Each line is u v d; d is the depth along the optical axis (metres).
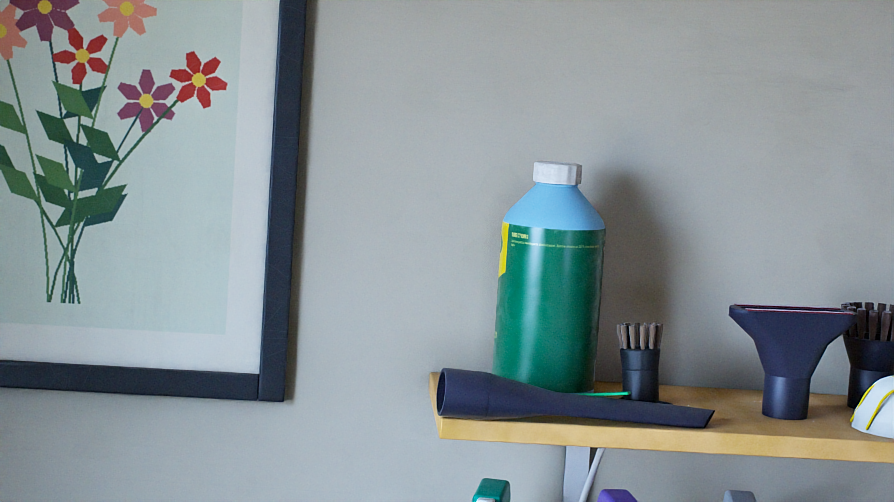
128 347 1.762
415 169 1.764
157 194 1.747
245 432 1.785
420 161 1.764
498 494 1.669
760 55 1.768
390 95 1.755
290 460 1.790
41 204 1.743
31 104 1.732
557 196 1.671
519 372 1.674
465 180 1.768
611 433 1.584
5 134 1.734
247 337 1.766
